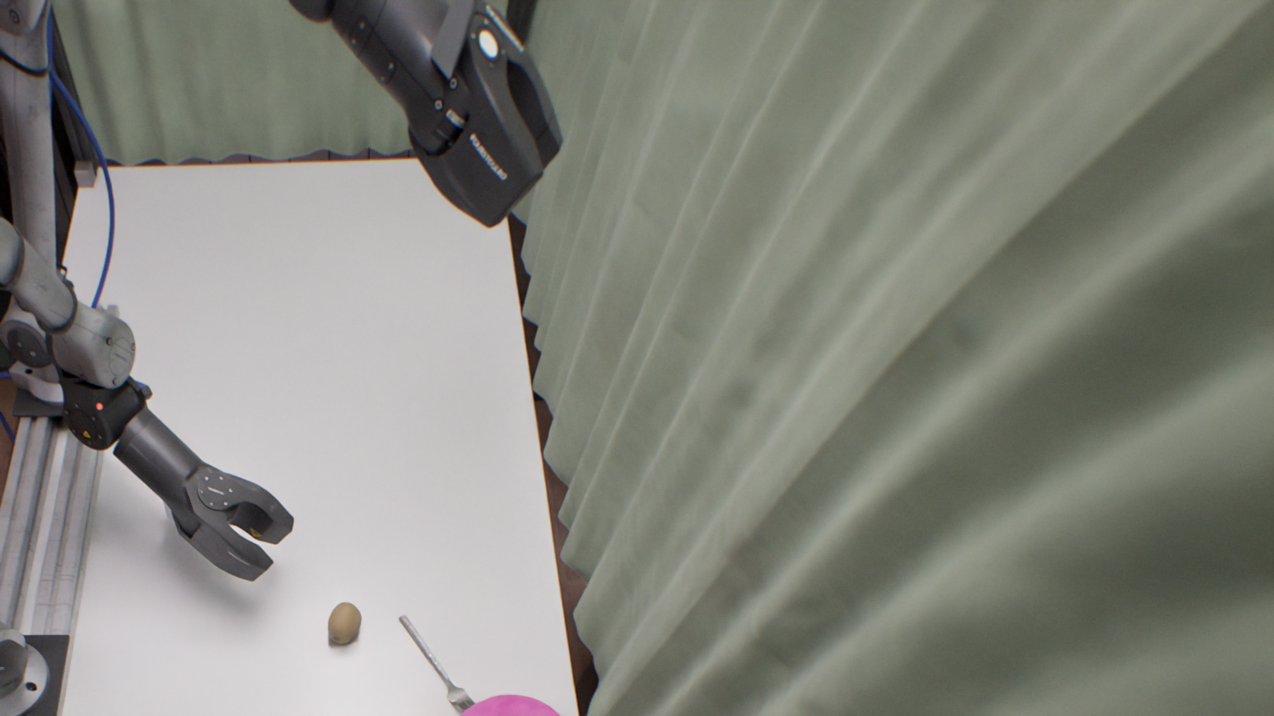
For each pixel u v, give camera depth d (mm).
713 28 637
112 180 1360
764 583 549
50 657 900
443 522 1022
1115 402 336
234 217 1306
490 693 912
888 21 486
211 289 1231
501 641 942
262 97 1290
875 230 460
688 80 662
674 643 670
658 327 732
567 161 978
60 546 981
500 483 1046
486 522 1019
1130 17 363
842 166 477
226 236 1286
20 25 691
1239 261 310
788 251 516
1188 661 303
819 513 485
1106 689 321
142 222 1309
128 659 949
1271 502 287
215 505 838
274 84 1270
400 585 982
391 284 1222
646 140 743
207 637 959
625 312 811
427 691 916
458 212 1291
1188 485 297
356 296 1213
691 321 655
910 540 415
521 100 671
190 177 1357
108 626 970
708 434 627
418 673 927
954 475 382
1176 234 319
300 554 1008
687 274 637
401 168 1347
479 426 1090
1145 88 340
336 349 1165
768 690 557
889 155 451
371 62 648
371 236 1273
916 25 446
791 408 519
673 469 683
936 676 384
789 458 495
